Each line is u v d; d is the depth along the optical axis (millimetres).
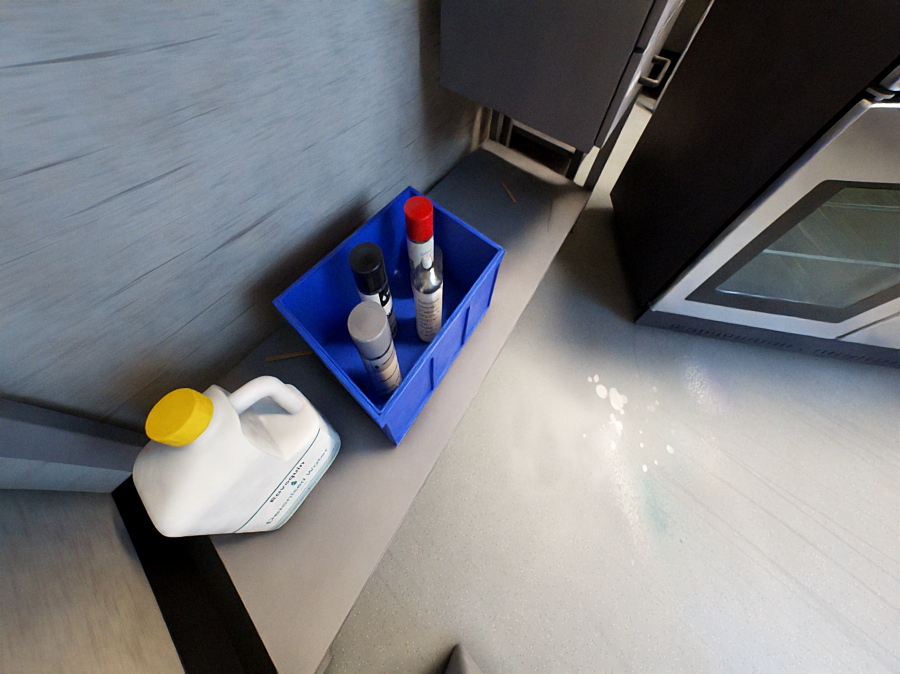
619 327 875
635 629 532
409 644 509
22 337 357
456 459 666
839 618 561
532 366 796
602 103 480
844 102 453
